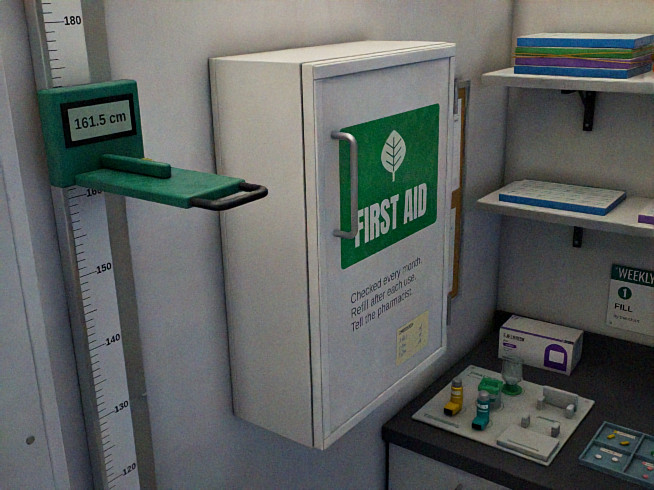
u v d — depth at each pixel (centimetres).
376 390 122.9
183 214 106.2
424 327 133.2
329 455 150.4
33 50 82.4
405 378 130.0
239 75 101.8
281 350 111.7
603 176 182.3
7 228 56.0
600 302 191.5
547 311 201.2
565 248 193.2
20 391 59.4
